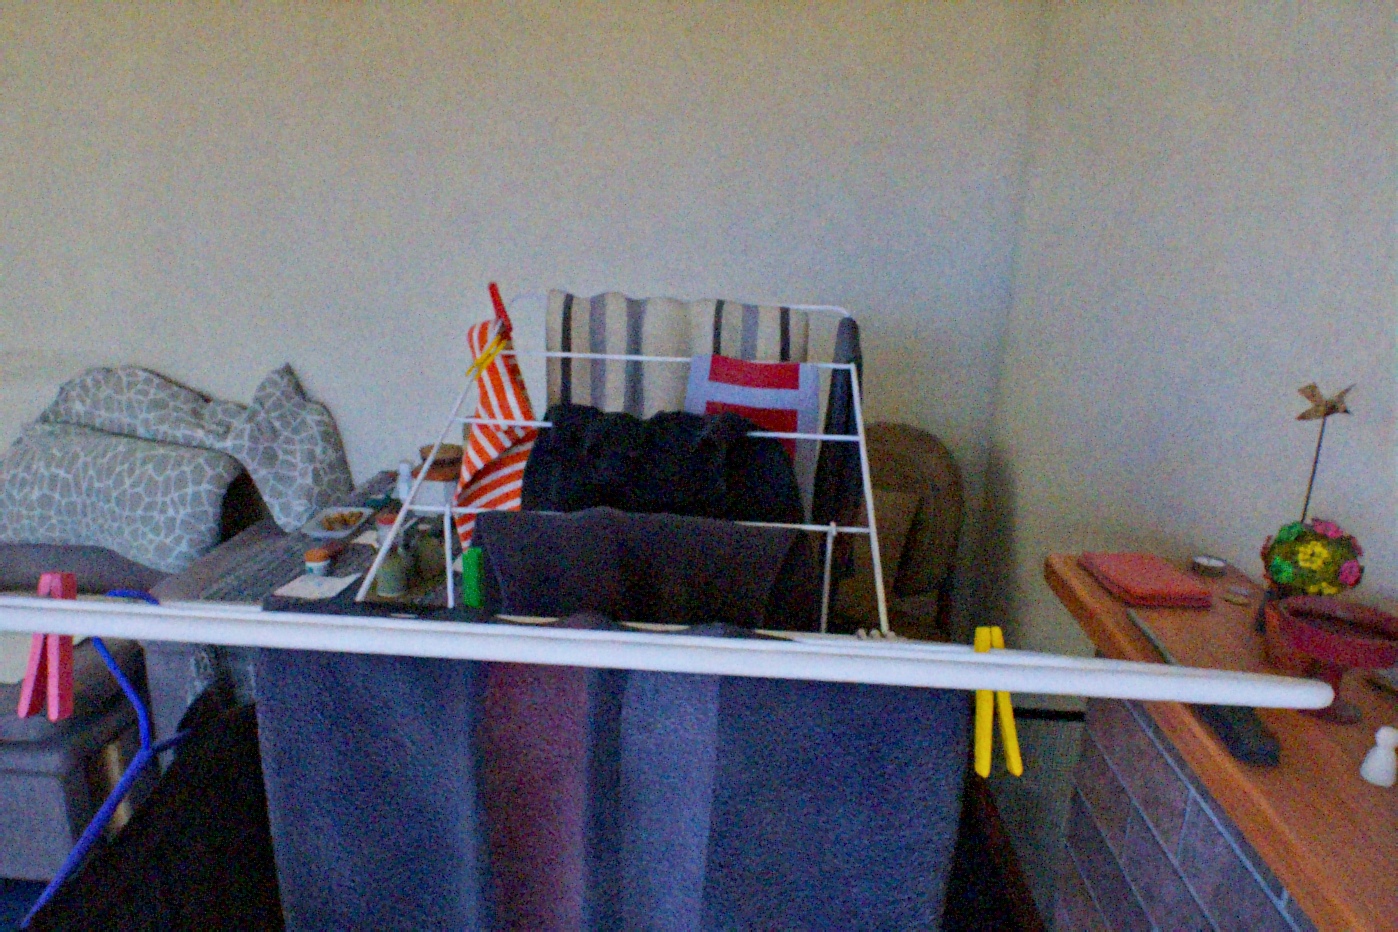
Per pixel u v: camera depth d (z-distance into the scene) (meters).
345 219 2.316
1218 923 0.838
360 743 0.551
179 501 2.211
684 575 0.949
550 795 0.562
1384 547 0.893
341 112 2.249
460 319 2.364
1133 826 1.029
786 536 0.945
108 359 2.451
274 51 2.221
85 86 2.270
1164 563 1.100
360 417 2.449
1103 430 1.613
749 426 1.080
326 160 2.281
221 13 2.206
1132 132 1.550
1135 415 1.483
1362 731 0.778
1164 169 1.420
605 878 0.547
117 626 0.210
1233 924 0.814
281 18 2.201
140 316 2.414
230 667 1.688
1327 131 1.015
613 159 2.238
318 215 2.317
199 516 2.223
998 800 2.135
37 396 2.491
